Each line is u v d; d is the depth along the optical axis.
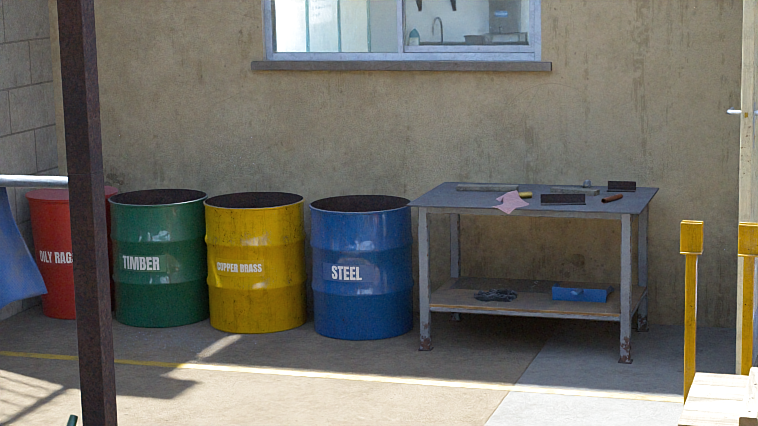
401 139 6.685
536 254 6.592
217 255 6.470
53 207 6.668
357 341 6.311
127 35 7.000
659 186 6.374
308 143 6.823
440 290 6.339
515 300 6.133
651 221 6.411
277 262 6.439
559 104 6.440
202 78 6.924
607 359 5.956
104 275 3.350
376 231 6.245
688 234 4.187
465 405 5.403
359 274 6.266
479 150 6.585
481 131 6.567
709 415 3.360
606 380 5.672
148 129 7.054
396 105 6.663
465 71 6.540
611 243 6.481
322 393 5.586
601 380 5.674
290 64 6.743
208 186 7.013
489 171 6.588
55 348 6.305
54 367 6.017
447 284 6.448
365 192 6.782
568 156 6.469
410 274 6.425
